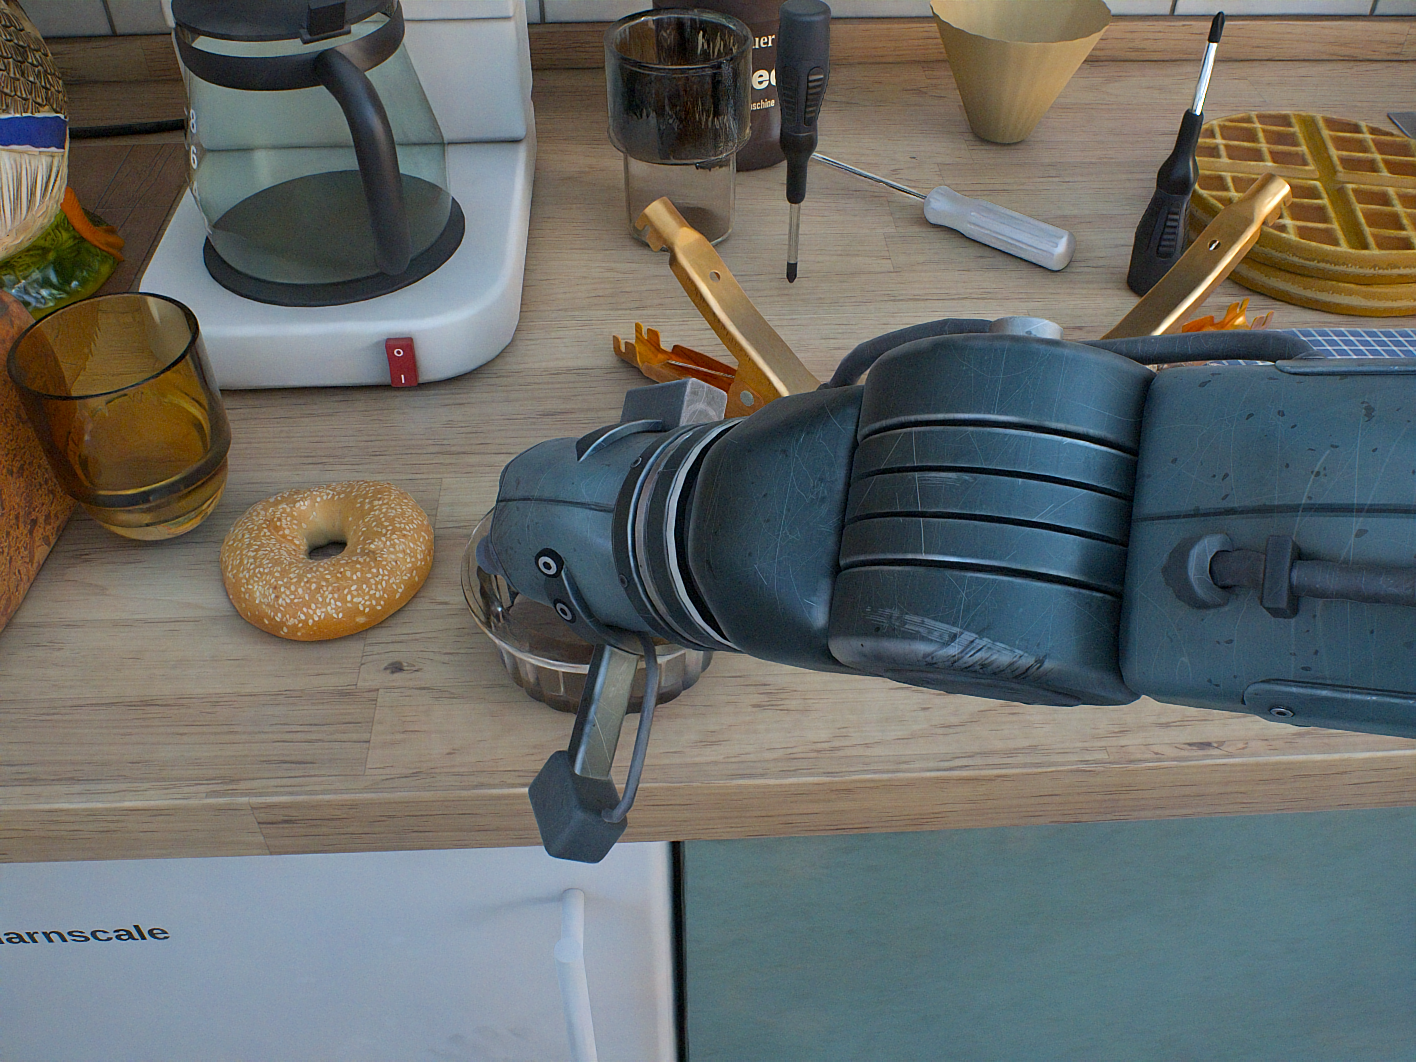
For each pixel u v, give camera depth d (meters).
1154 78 0.921
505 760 0.484
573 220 0.772
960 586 0.233
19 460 0.526
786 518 0.278
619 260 0.739
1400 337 0.682
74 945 0.584
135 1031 0.644
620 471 0.333
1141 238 0.695
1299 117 0.797
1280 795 0.501
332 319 0.619
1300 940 0.637
